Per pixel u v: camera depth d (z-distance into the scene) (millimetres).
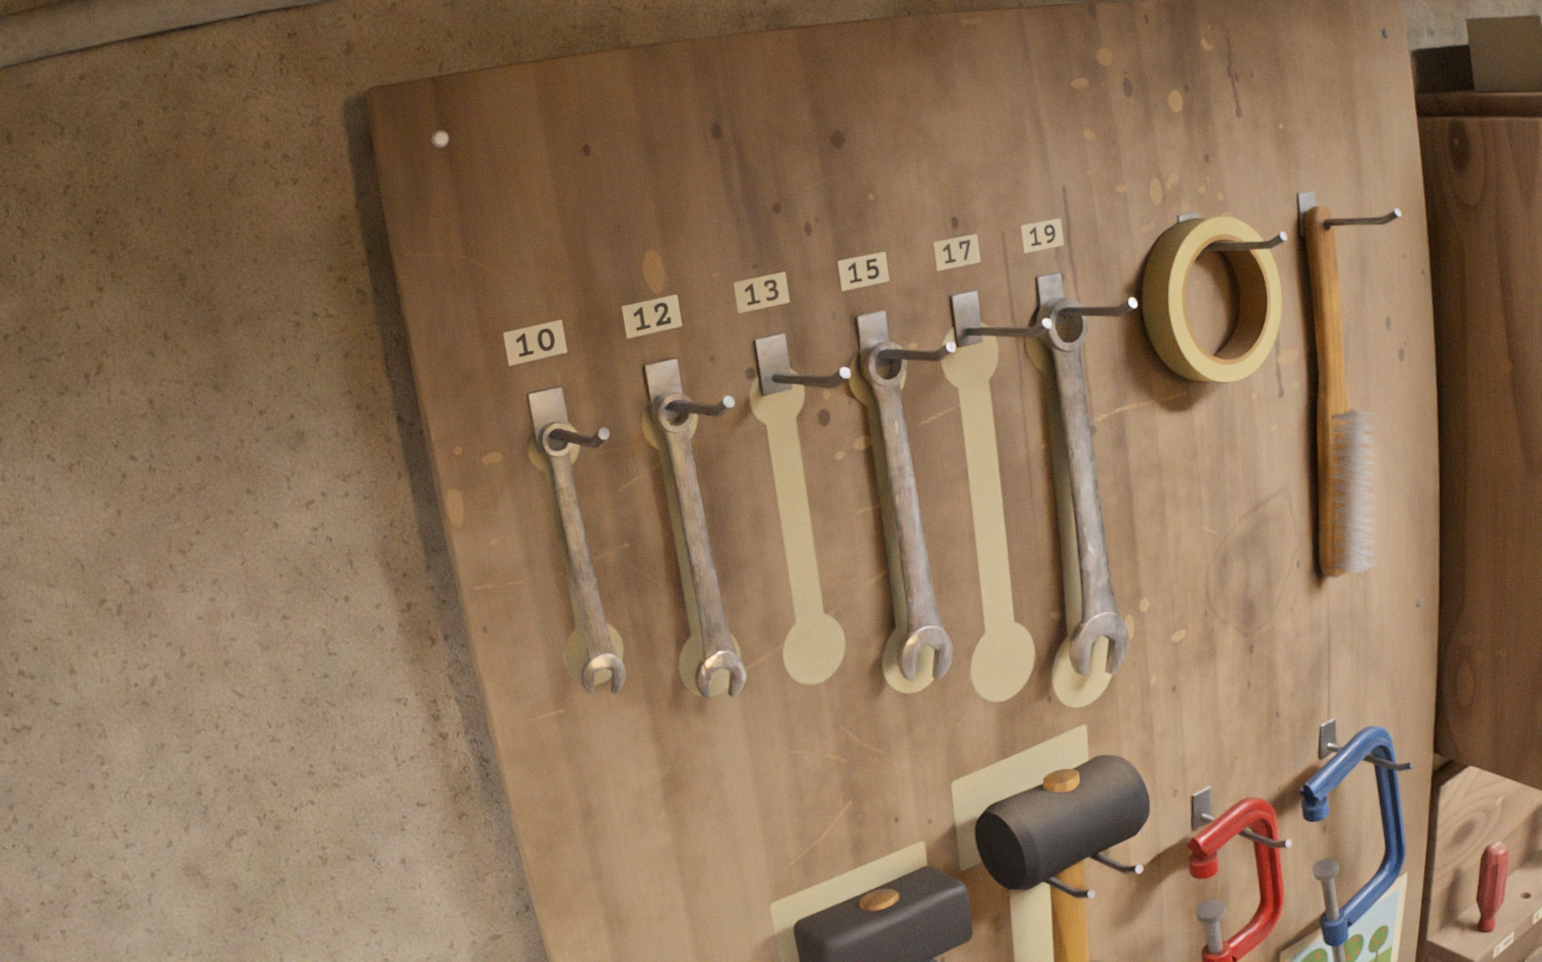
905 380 787
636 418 715
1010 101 794
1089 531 843
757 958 799
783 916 803
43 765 624
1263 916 952
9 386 595
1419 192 987
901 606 808
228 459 652
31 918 627
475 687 730
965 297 795
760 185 727
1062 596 865
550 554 703
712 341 728
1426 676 1079
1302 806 964
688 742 756
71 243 600
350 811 706
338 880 707
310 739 691
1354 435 926
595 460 707
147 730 649
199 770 664
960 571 824
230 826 675
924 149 771
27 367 598
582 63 672
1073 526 860
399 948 729
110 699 638
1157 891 955
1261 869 942
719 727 764
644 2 717
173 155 617
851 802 813
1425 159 1006
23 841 622
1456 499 1060
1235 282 899
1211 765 959
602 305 697
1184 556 912
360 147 660
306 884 699
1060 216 822
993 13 780
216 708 665
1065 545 859
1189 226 847
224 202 633
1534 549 996
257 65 629
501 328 674
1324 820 1040
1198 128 866
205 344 639
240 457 655
